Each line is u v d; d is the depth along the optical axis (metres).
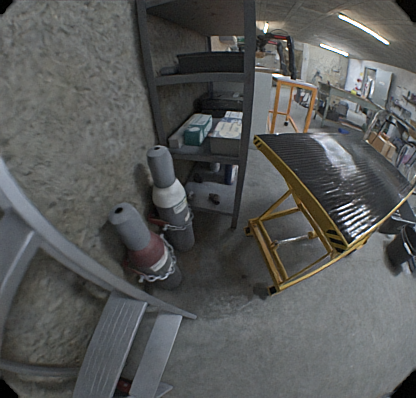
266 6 1.523
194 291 0.745
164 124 0.711
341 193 0.312
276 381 0.366
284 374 0.385
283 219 1.023
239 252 0.887
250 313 0.644
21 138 0.163
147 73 0.470
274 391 0.325
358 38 1.233
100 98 0.336
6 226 0.087
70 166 0.304
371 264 0.664
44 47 0.117
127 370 0.424
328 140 0.516
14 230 0.089
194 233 0.996
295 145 0.474
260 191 1.222
